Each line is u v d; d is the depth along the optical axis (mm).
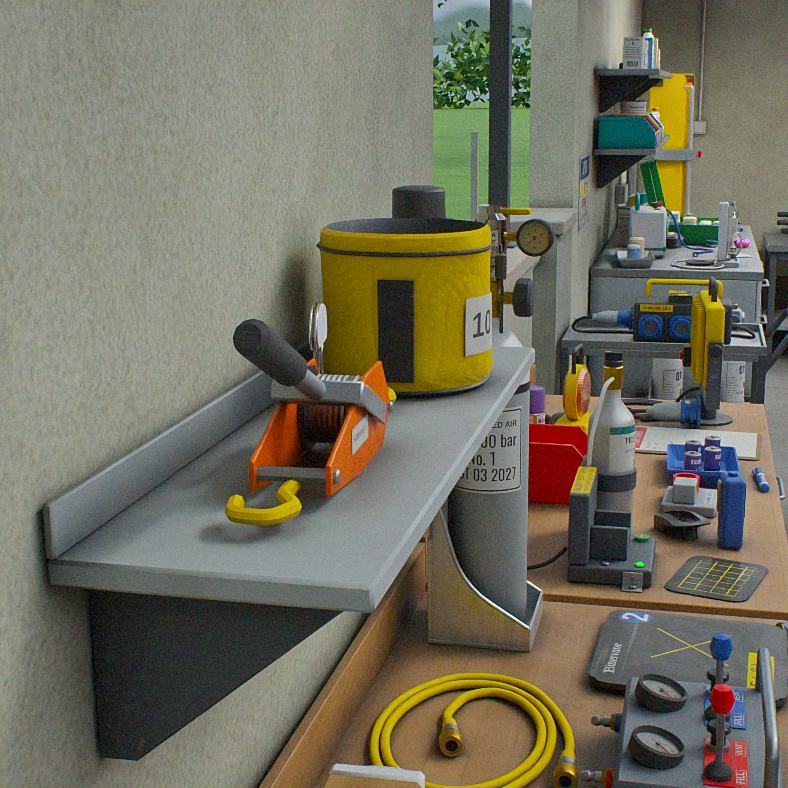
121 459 985
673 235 5737
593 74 4954
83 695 963
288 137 1377
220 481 1064
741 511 2244
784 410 6576
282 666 1438
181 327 1115
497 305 1775
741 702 1494
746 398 5047
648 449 2877
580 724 1601
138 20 1005
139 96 1012
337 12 1537
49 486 898
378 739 1551
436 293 1317
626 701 1508
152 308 1054
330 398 1049
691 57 8133
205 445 1149
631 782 1327
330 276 1356
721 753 1326
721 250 5121
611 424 2239
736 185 8239
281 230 1368
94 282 951
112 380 988
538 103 4353
